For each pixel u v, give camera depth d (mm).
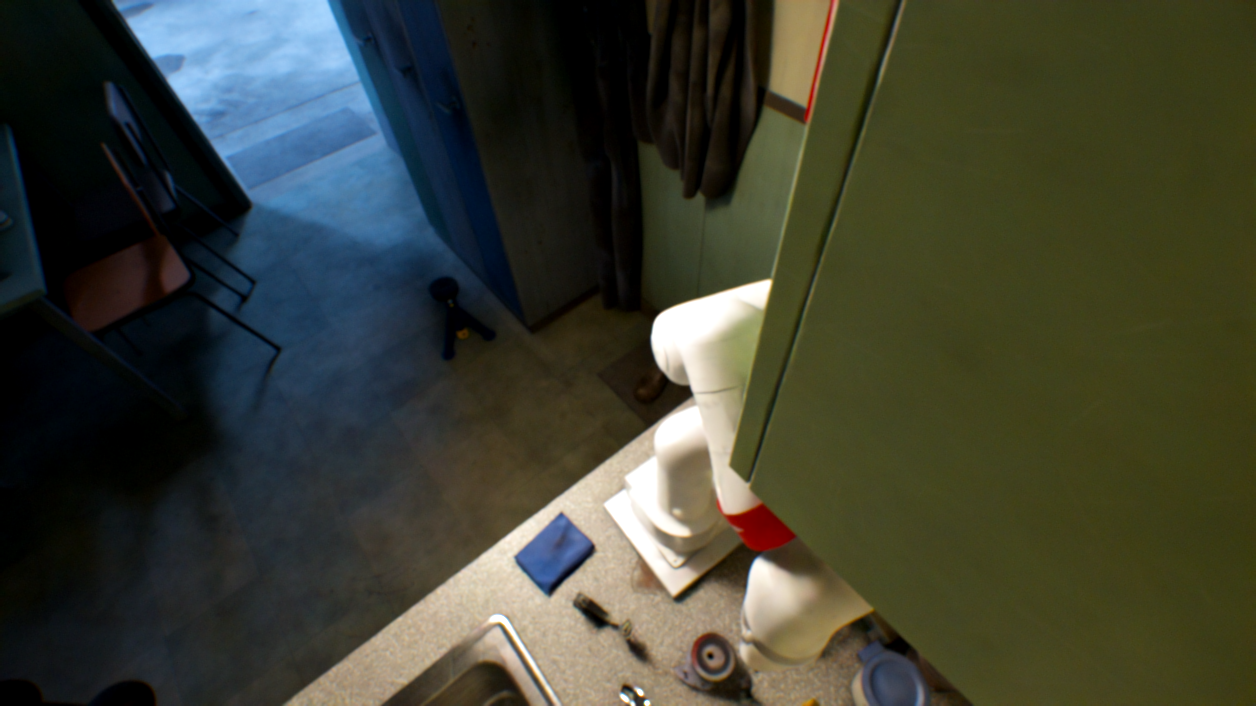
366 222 2911
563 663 808
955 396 191
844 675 777
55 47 2233
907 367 201
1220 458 137
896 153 161
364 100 3684
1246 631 155
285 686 1635
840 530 301
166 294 2019
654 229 1991
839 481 276
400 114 2132
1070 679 221
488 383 2242
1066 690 227
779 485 329
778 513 351
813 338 234
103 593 1834
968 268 162
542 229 2039
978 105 137
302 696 804
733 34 1203
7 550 1945
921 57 142
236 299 2627
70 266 2700
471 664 813
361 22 1906
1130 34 109
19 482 2106
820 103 173
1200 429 137
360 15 1874
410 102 1953
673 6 1216
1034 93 127
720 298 471
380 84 2128
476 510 1923
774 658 496
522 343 2356
